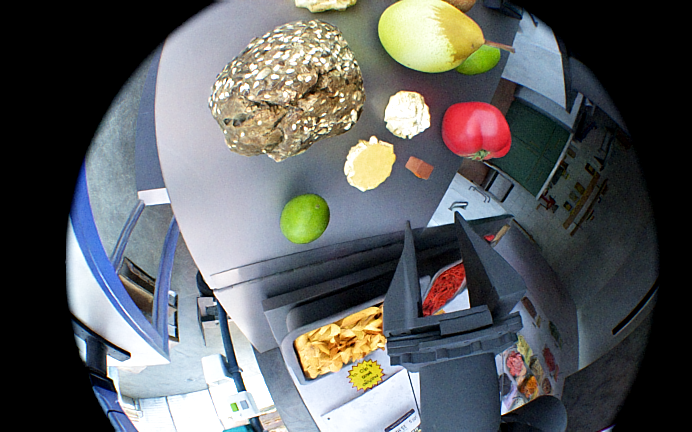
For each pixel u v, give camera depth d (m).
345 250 0.285
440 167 0.249
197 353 1.672
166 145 0.059
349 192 0.206
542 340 0.702
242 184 0.129
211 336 1.620
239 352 2.297
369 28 0.063
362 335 0.323
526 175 1.424
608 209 0.700
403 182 0.237
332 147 0.151
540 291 1.105
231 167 0.112
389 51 0.075
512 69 0.396
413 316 0.094
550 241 1.638
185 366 1.697
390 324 0.096
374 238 0.303
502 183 2.066
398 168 0.213
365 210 0.243
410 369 0.116
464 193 0.874
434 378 0.092
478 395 0.072
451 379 0.084
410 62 0.078
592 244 1.041
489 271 0.092
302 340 0.255
